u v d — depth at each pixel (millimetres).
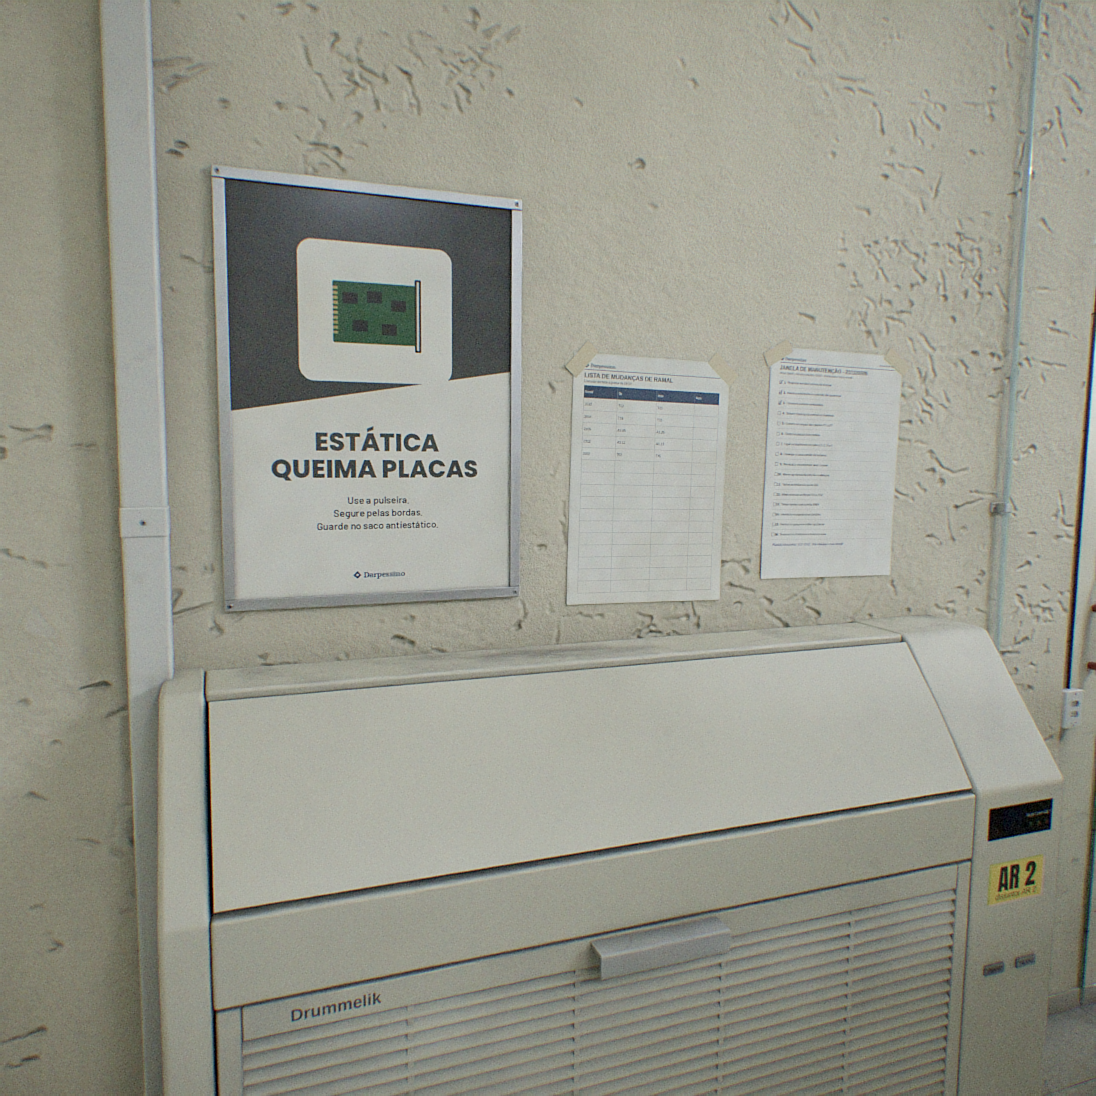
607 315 1047
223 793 785
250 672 906
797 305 1138
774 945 944
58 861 897
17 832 881
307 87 905
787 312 1134
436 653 1015
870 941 997
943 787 1014
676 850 885
